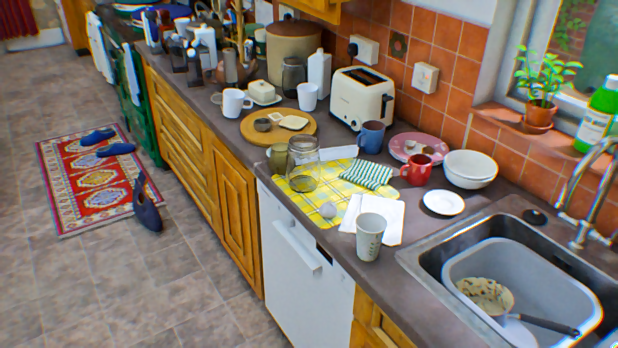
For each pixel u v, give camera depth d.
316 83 1.908
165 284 2.271
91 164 3.165
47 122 3.690
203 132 2.008
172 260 2.409
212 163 2.032
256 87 1.892
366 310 1.200
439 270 1.274
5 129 3.590
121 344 1.983
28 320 2.083
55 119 3.734
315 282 1.469
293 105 1.900
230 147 1.676
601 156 1.242
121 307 2.150
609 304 1.123
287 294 1.734
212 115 1.821
